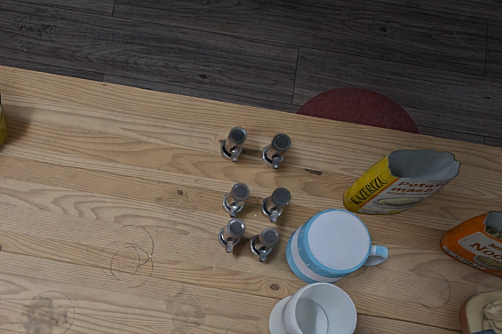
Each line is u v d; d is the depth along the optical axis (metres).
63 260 0.806
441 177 0.734
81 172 0.831
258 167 0.833
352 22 1.711
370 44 1.697
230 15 1.715
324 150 0.838
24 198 0.823
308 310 0.780
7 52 1.690
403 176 0.780
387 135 0.843
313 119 0.847
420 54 1.691
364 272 0.803
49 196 0.824
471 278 0.802
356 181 0.774
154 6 1.720
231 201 0.781
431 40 1.700
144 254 0.808
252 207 0.821
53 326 0.788
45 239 0.812
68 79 0.859
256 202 0.823
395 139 0.841
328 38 1.700
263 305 0.794
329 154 0.837
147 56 1.688
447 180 0.696
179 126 0.845
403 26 1.708
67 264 0.805
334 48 1.694
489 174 0.831
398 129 1.158
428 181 0.694
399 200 0.755
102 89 0.856
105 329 0.788
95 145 0.839
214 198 0.824
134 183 0.828
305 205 0.822
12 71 0.861
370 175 0.733
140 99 0.853
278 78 1.676
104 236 0.813
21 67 1.681
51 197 0.824
